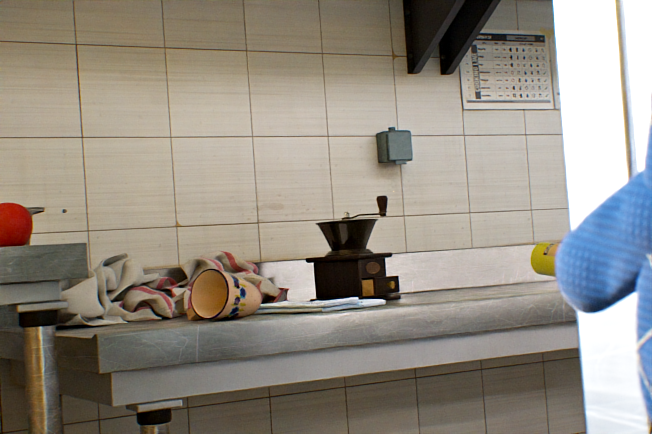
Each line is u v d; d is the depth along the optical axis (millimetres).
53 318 1605
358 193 2733
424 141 2836
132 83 2474
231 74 2590
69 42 2412
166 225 2490
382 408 2726
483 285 2846
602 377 747
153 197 2480
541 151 3016
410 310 1928
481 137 2923
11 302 1585
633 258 624
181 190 2513
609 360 740
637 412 721
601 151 738
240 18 2611
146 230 2467
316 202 2676
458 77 2900
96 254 2410
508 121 2969
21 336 2047
